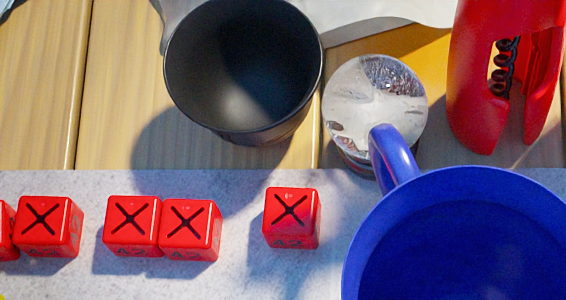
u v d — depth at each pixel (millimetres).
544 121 484
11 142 500
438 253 450
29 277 475
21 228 460
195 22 462
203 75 483
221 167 496
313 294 473
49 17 522
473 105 449
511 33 390
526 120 464
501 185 373
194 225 461
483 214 420
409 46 518
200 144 500
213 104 489
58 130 502
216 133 463
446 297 470
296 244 473
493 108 444
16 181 490
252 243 481
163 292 473
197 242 458
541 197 367
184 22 458
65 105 506
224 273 476
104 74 512
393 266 440
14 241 459
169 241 458
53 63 513
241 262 478
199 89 480
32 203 464
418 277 458
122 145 499
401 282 453
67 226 463
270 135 461
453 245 447
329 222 485
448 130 503
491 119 454
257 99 500
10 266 477
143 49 516
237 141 465
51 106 506
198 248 459
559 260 416
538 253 429
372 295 438
